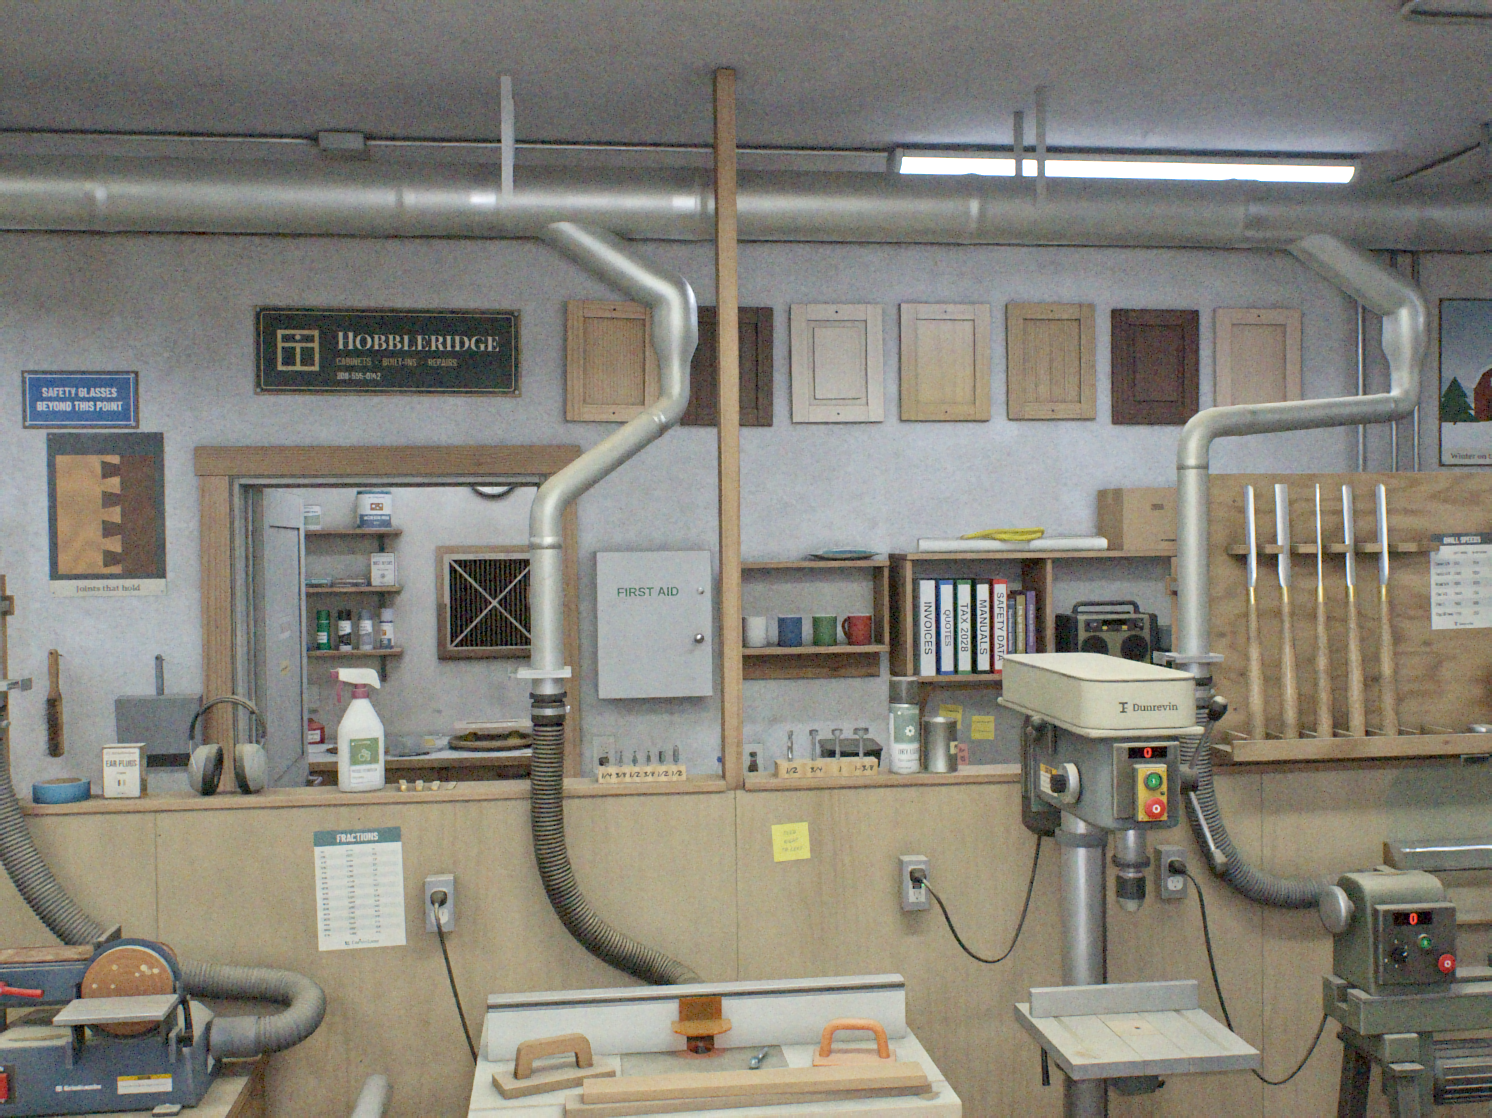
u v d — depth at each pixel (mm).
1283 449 4917
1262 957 3160
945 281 4757
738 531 3005
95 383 4419
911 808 3051
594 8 2643
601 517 4627
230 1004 2881
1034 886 3089
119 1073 2535
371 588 7028
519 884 2949
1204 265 4869
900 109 3289
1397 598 3182
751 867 3010
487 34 2771
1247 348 4885
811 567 4717
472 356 4562
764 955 3017
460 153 3616
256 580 4646
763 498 4693
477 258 4563
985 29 2777
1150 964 3125
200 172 2952
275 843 2886
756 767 4591
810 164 3763
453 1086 2940
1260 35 2828
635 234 3116
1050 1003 2650
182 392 4457
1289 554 3104
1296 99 3249
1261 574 3140
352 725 2917
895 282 4735
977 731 4786
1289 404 3160
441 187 3008
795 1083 2438
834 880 3033
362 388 4521
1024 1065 3093
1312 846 3168
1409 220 3287
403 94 3135
